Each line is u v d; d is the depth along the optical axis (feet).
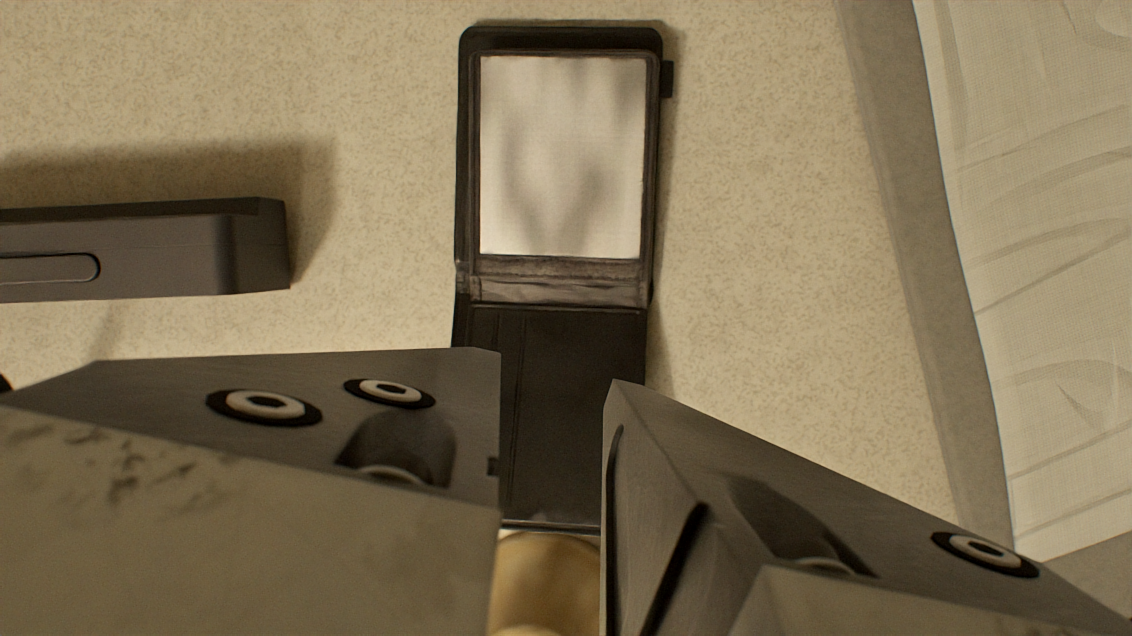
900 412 1.115
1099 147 1.022
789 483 0.254
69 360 1.231
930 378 1.075
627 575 0.276
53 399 0.171
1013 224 1.039
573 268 1.103
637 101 1.053
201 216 0.992
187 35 1.173
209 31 1.169
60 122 1.202
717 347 1.133
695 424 0.313
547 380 1.093
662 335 1.139
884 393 1.116
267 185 1.179
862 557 0.197
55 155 1.207
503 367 1.102
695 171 1.117
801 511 0.228
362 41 1.149
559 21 1.120
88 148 1.201
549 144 1.075
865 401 1.119
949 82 1.033
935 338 1.064
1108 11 1.009
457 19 1.133
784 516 0.231
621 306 1.116
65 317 1.226
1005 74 1.025
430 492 0.170
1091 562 1.067
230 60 1.170
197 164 1.187
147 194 1.198
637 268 1.094
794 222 1.110
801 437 1.131
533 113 1.069
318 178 1.170
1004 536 1.075
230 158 1.181
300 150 1.170
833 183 1.100
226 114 1.176
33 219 1.103
